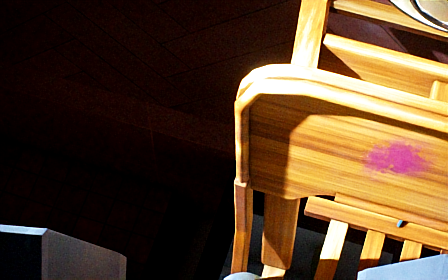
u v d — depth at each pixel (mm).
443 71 1024
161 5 2082
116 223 3039
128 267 2961
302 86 737
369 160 833
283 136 845
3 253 178
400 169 828
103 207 3067
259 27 2038
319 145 838
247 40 2103
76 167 3140
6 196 3078
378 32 1907
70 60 2479
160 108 2572
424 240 1271
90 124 2832
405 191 867
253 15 2002
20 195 3081
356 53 1042
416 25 1567
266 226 1110
